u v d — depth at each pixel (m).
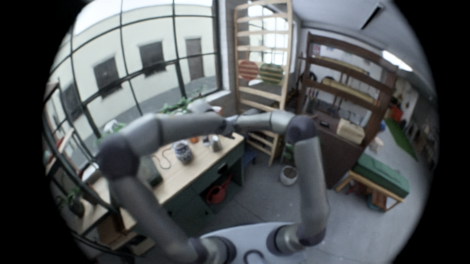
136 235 0.462
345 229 0.753
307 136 0.276
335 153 1.029
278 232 0.373
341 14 0.907
